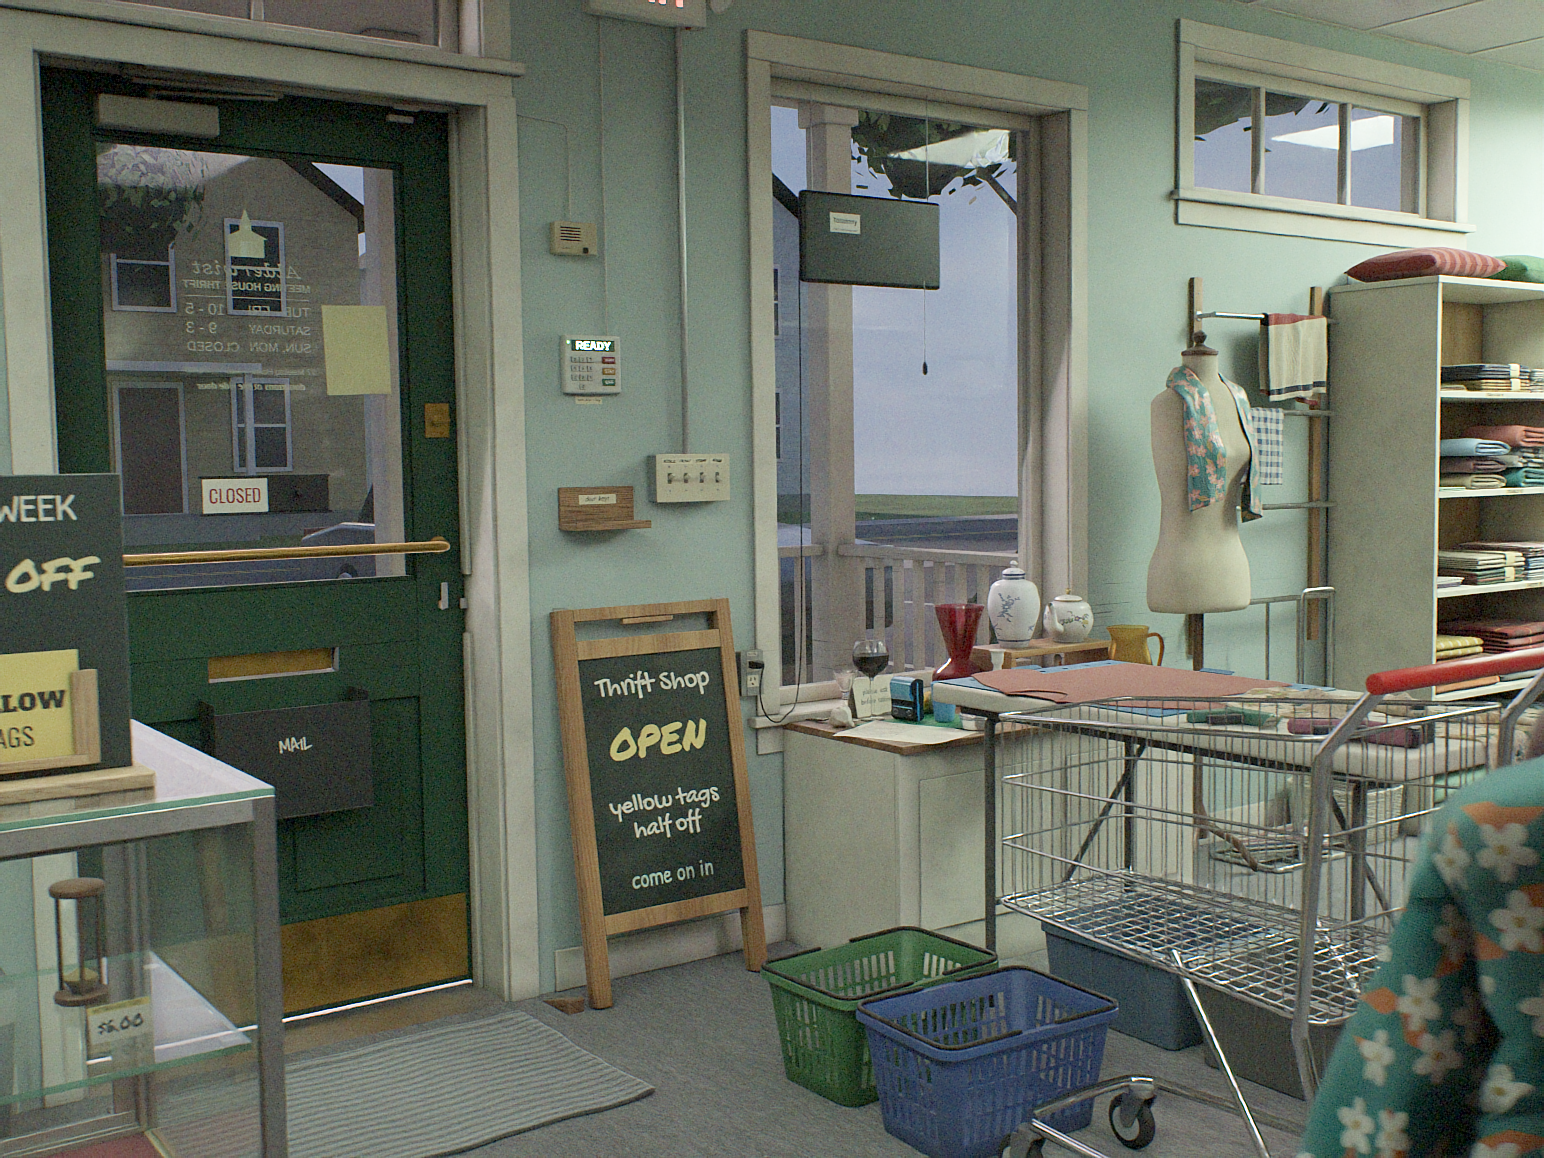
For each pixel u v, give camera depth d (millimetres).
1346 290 5371
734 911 4163
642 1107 3171
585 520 3838
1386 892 4621
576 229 3761
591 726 3795
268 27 3329
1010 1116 3092
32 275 3112
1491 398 5385
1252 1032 3233
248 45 3327
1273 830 2227
